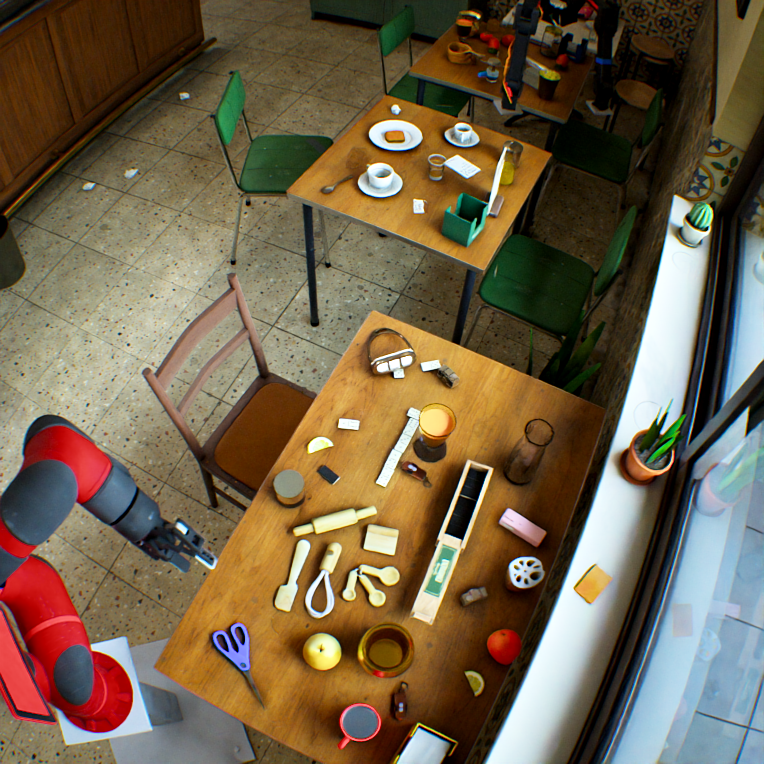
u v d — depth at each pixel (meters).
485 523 1.472
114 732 1.237
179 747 1.768
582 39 2.585
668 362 1.517
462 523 1.447
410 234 1.940
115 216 2.994
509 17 2.857
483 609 1.364
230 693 1.239
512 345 2.658
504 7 3.880
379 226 1.953
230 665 1.272
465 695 1.260
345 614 1.348
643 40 3.383
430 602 1.325
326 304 2.729
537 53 2.640
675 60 3.576
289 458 1.539
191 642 1.292
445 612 1.358
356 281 2.802
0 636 0.904
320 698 1.246
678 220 1.807
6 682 0.809
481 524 1.470
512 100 2.281
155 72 3.514
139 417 2.411
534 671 1.127
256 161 2.550
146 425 2.394
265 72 3.726
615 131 3.562
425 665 1.294
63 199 3.070
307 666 1.283
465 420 1.612
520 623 1.347
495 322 2.716
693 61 2.854
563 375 2.030
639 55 3.330
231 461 1.834
